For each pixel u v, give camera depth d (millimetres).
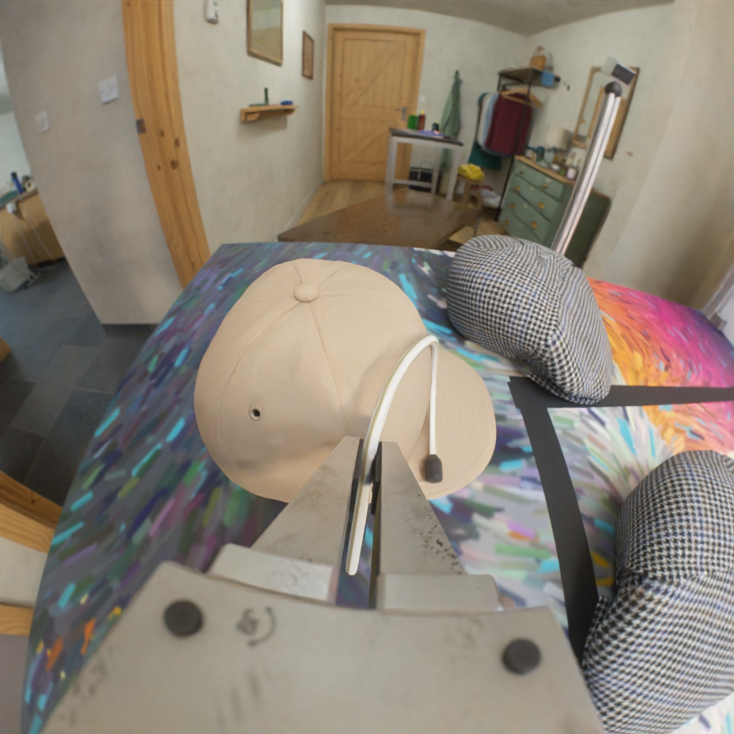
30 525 294
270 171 1599
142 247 1017
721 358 393
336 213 1453
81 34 315
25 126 471
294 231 1270
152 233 975
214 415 155
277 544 65
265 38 957
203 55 612
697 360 373
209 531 184
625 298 482
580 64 1344
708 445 246
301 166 2339
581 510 206
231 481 213
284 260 444
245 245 480
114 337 1359
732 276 415
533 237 1974
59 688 65
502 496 218
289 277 196
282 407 146
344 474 103
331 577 53
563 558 179
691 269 869
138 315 1302
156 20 351
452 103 2599
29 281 1846
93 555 148
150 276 1131
